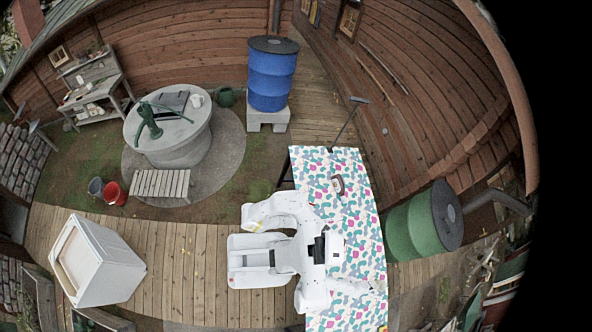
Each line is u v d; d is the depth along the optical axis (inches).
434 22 23.28
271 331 57.67
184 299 63.69
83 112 97.72
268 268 54.72
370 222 48.34
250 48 65.39
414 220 38.10
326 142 102.55
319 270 24.02
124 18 61.19
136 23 66.85
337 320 35.31
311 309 22.71
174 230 77.99
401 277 63.78
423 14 26.58
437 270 60.61
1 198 73.15
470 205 21.42
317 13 132.73
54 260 36.27
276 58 63.02
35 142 80.28
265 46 62.03
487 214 31.23
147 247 73.55
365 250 44.36
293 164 57.71
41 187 83.57
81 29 54.57
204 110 78.89
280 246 36.95
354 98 38.87
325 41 132.86
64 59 68.18
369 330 32.07
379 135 84.91
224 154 97.13
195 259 72.34
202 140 87.63
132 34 72.74
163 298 63.07
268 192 87.45
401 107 63.57
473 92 19.74
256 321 60.05
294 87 127.49
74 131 110.43
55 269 34.53
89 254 43.91
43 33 36.25
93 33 61.87
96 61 75.98
